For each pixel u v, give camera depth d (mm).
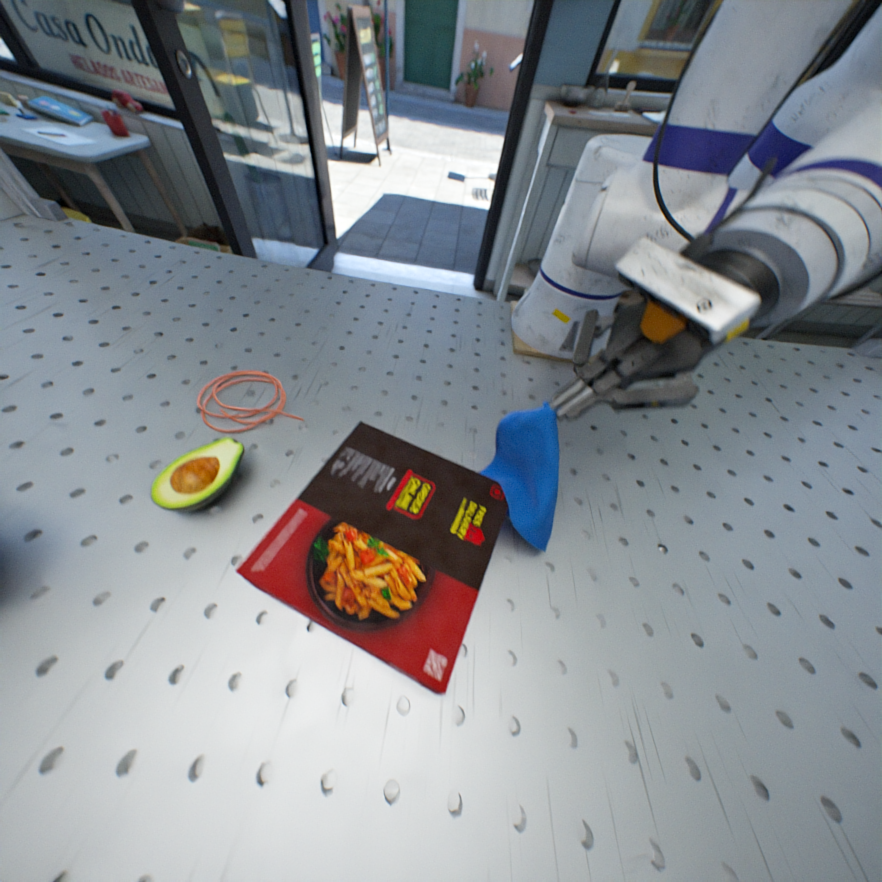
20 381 479
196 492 365
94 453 422
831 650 374
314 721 287
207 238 2247
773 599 400
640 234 374
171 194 2133
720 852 275
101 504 384
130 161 2041
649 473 497
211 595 337
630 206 370
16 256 656
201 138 1058
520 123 1685
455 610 295
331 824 257
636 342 296
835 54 1581
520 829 268
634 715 315
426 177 3896
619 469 496
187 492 362
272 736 280
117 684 293
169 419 465
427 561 319
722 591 398
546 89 1604
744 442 561
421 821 261
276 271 749
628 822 276
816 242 238
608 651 344
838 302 1663
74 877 240
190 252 754
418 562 318
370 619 284
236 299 664
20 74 1938
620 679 330
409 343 635
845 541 461
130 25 1940
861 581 428
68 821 252
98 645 307
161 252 738
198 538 370
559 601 369
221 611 329
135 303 617
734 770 304
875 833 296
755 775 304
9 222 724
